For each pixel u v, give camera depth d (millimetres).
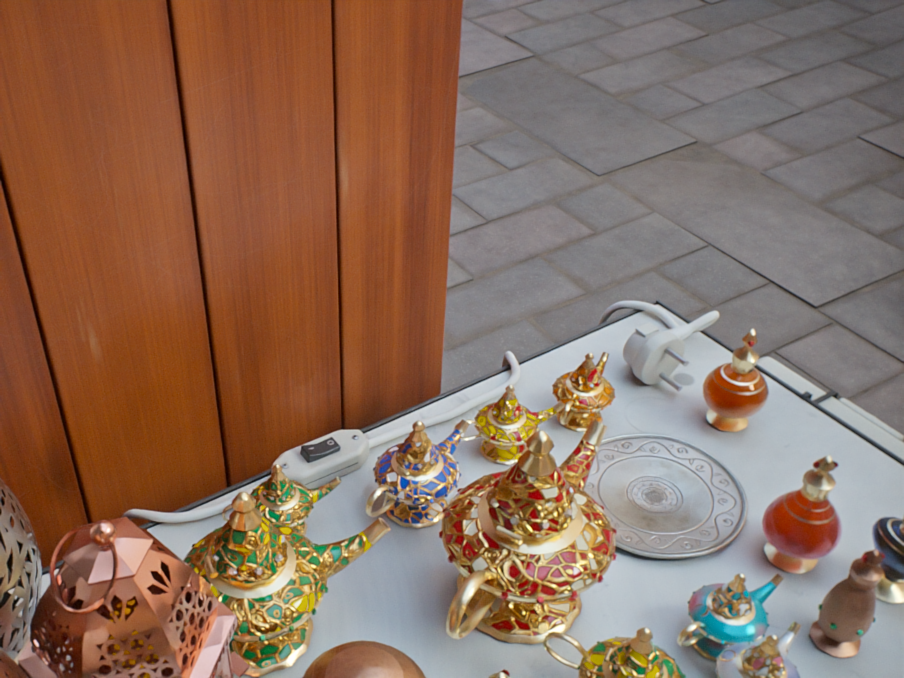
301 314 738
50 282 590
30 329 598
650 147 1668
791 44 1940
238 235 663
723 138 1687
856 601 513
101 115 558
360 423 849
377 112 686
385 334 811
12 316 586
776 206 1525
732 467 639
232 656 480
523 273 1425
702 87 1819
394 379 848
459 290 1407
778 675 492
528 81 1873
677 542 591
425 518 615
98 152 568
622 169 1629
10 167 539
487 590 516
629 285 1396
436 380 888
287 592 515
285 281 711
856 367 1250
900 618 552
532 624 551
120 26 539
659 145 1671
